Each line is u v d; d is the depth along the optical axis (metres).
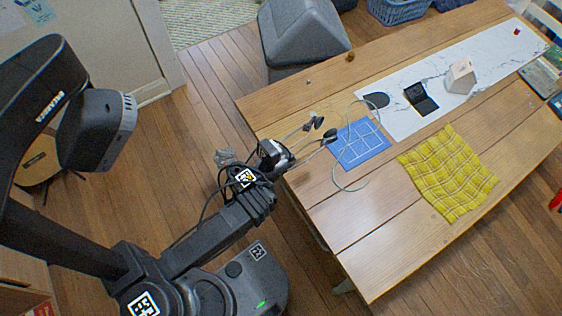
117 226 1.600
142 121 1.920
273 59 1.278
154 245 1.557
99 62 1.588
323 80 1.101
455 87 1.054
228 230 0.563
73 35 1.380
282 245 1.564
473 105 1.057
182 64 2.148
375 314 1.403
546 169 1.757
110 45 1.549
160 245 1.558
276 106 1.047
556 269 1.460
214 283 0.521
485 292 1.429
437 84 1.098
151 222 1.615
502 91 1.093
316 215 0.872
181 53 2.200
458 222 0.857
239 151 1.817
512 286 1.434
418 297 1.434
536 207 1.639
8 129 0.228
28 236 0.275
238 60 2.158
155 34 1.637
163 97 2.009
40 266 1.324
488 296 1.419
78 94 0.290
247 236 1.585
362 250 0.825
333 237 0.842
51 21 1.256
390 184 0.915
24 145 0.249
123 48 1.610
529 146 0.978
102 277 0.440
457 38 1.227
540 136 0.998
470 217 0.863
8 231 0.251
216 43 2.244
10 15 1.112
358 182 0.918
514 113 1.045
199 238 0.556
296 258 1.534
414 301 1.426
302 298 1.443
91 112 0.315
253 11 2.418
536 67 1.141
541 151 0.969
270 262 1.368
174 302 0.471
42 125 0.262
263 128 1.010
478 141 0.986
